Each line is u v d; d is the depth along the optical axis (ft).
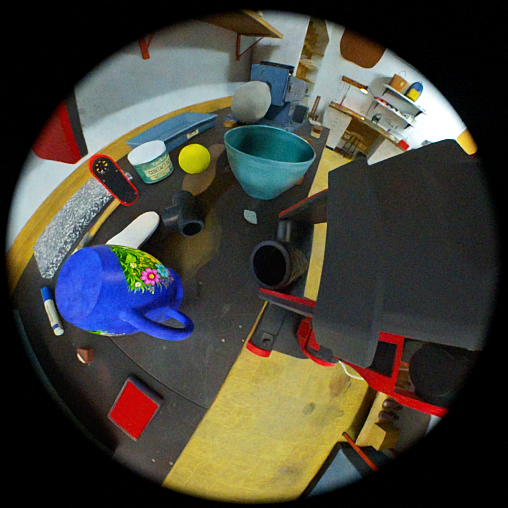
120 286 0.231
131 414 0.280
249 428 2.018
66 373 0.271
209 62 0.921
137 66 0.451
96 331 0.189
